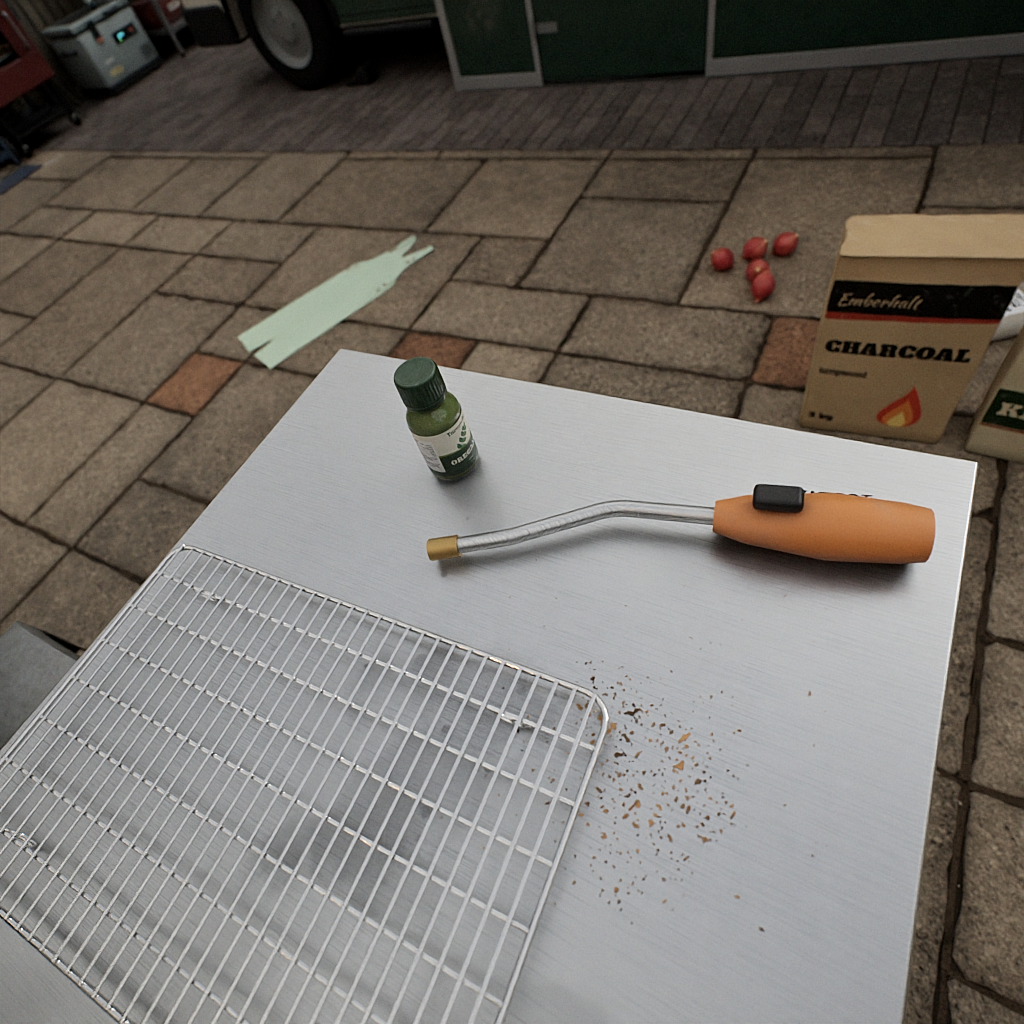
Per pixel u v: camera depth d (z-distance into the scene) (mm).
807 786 334
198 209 3321
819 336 1368
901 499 417
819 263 1943
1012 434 1351
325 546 511
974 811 1058
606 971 308
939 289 1185
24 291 3214
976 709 1146
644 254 2179
